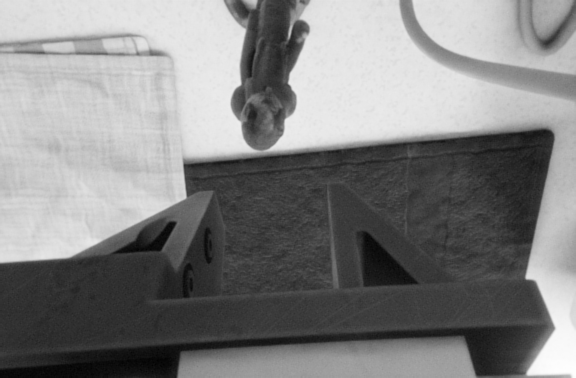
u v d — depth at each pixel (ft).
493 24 0.813
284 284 1.089
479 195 0.973
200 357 0.236
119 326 0.241
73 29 0.805
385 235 0.368
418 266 0.347
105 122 0.879
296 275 1.076
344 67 0.845
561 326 1.191
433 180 0.953
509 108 0.892
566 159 0.950
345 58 0.837
